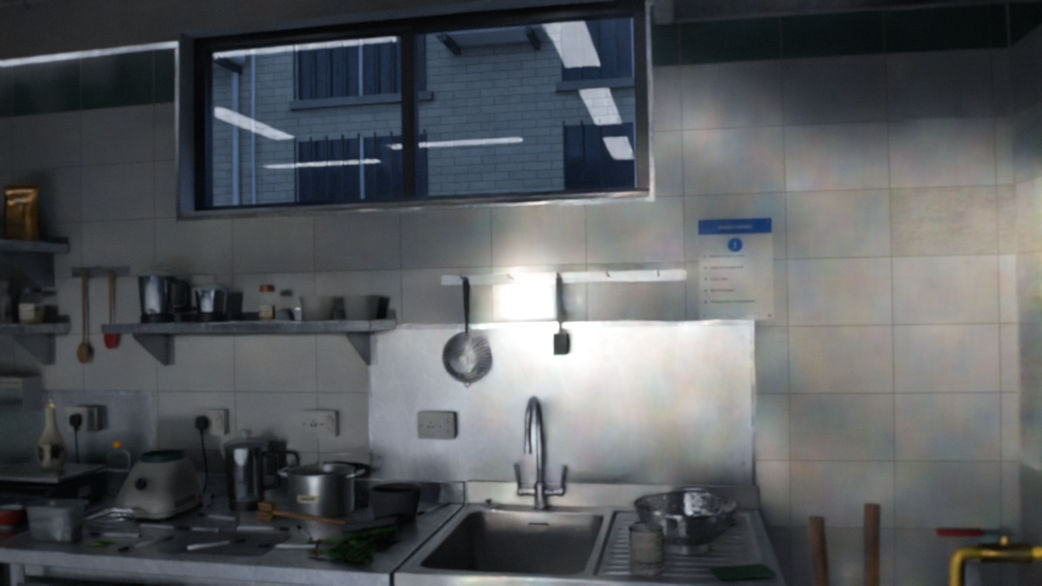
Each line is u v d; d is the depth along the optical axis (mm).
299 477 2527
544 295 2658
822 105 2499
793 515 2513
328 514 2528
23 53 3034
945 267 2432
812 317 2504
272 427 2833
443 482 2702
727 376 2551
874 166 2470
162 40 2922
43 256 2973
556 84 5890
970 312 2419
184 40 2935
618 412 2613
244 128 6395
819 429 2500
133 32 2944
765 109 2530
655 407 2591
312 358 2805
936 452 2436
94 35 2975
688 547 2121
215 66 6350
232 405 2861
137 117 2933
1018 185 2373
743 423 2541
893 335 2460
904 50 2453
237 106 6356
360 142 6185
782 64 2521
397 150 6149
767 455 2528
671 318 2583
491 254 2690
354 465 2777
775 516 2523
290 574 2051
